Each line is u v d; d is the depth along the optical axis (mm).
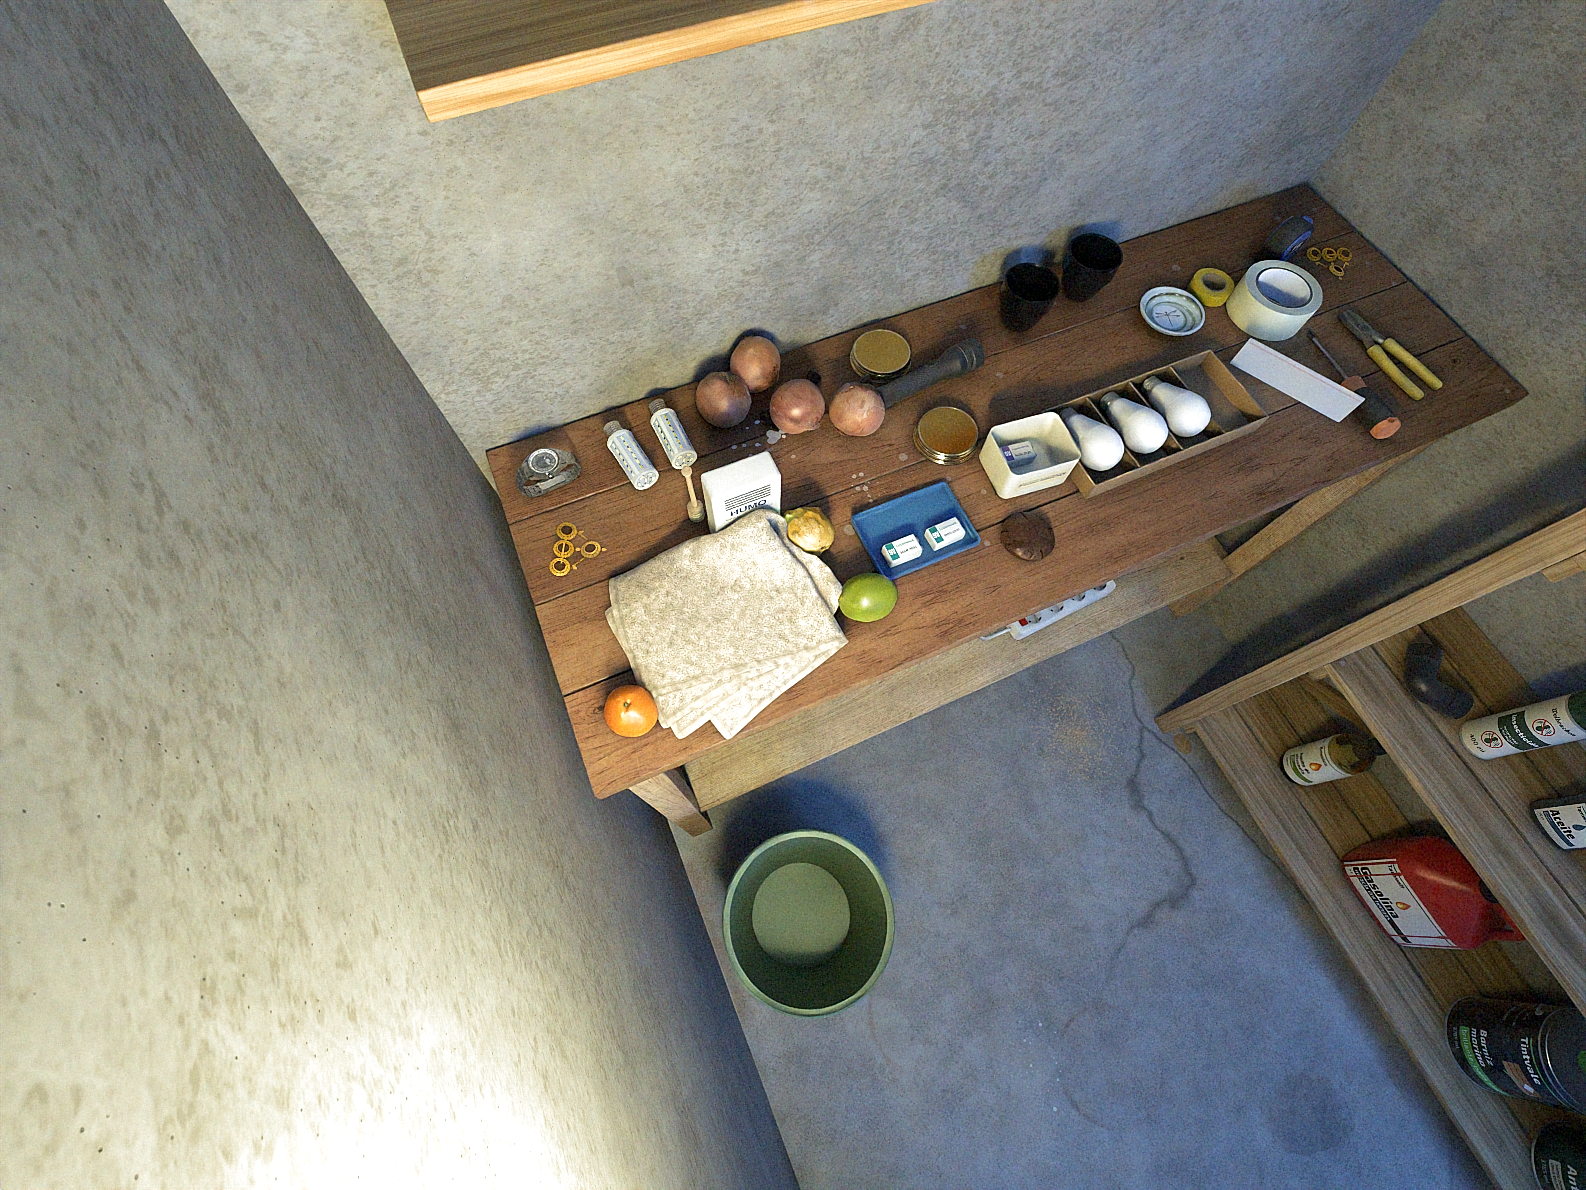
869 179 825
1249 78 930
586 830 756
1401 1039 1319
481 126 608
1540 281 964
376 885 309
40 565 199
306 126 554
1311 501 1328
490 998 375
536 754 674
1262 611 1649
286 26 497
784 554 808
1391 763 1470
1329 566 1441
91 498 229
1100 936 1506
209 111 468
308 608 346
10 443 205
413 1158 259
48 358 233
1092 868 1562
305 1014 234
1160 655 1769
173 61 438
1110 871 1560
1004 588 870
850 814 1604
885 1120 1368
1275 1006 1454
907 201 877
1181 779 1644
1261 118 1008
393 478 566
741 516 823
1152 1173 1336
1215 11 814
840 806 1611
